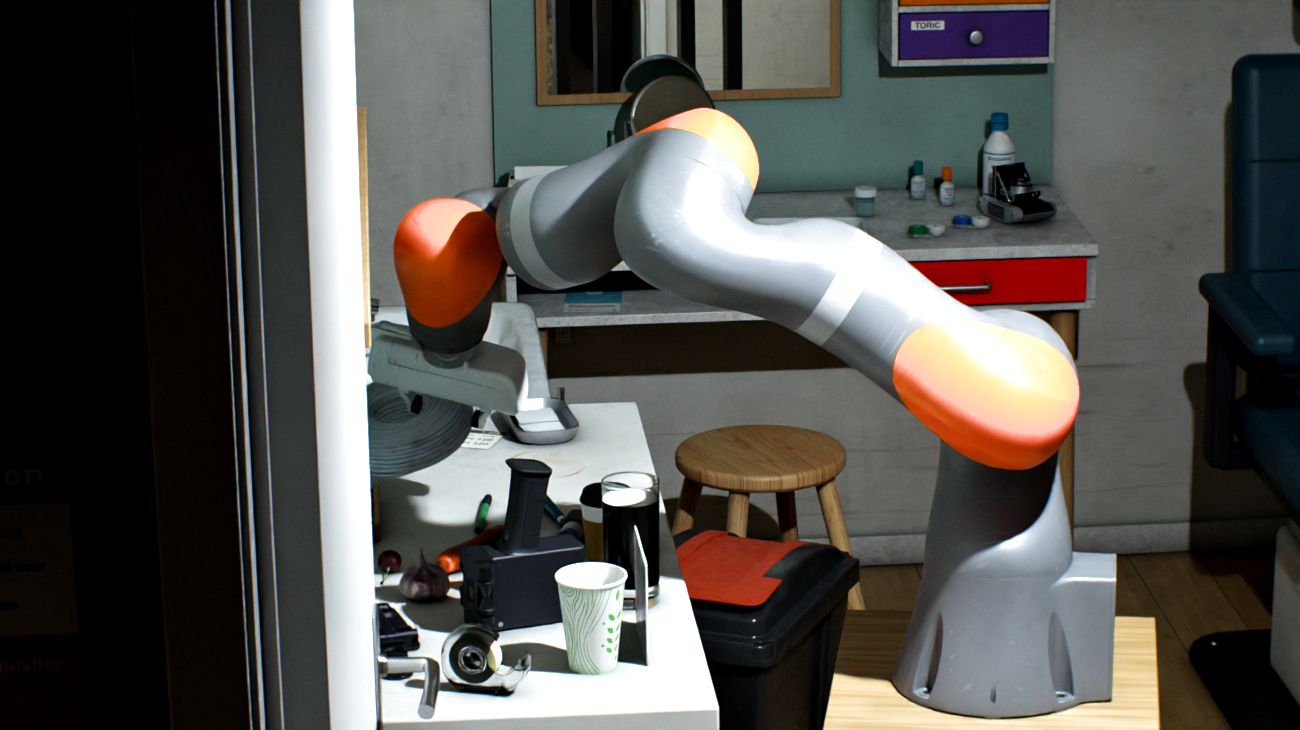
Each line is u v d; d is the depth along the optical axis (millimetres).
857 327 3778
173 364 2242
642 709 3683
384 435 4215
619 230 3765
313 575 2470
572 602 3749
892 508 6553
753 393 6461
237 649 2305
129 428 2267
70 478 2274
